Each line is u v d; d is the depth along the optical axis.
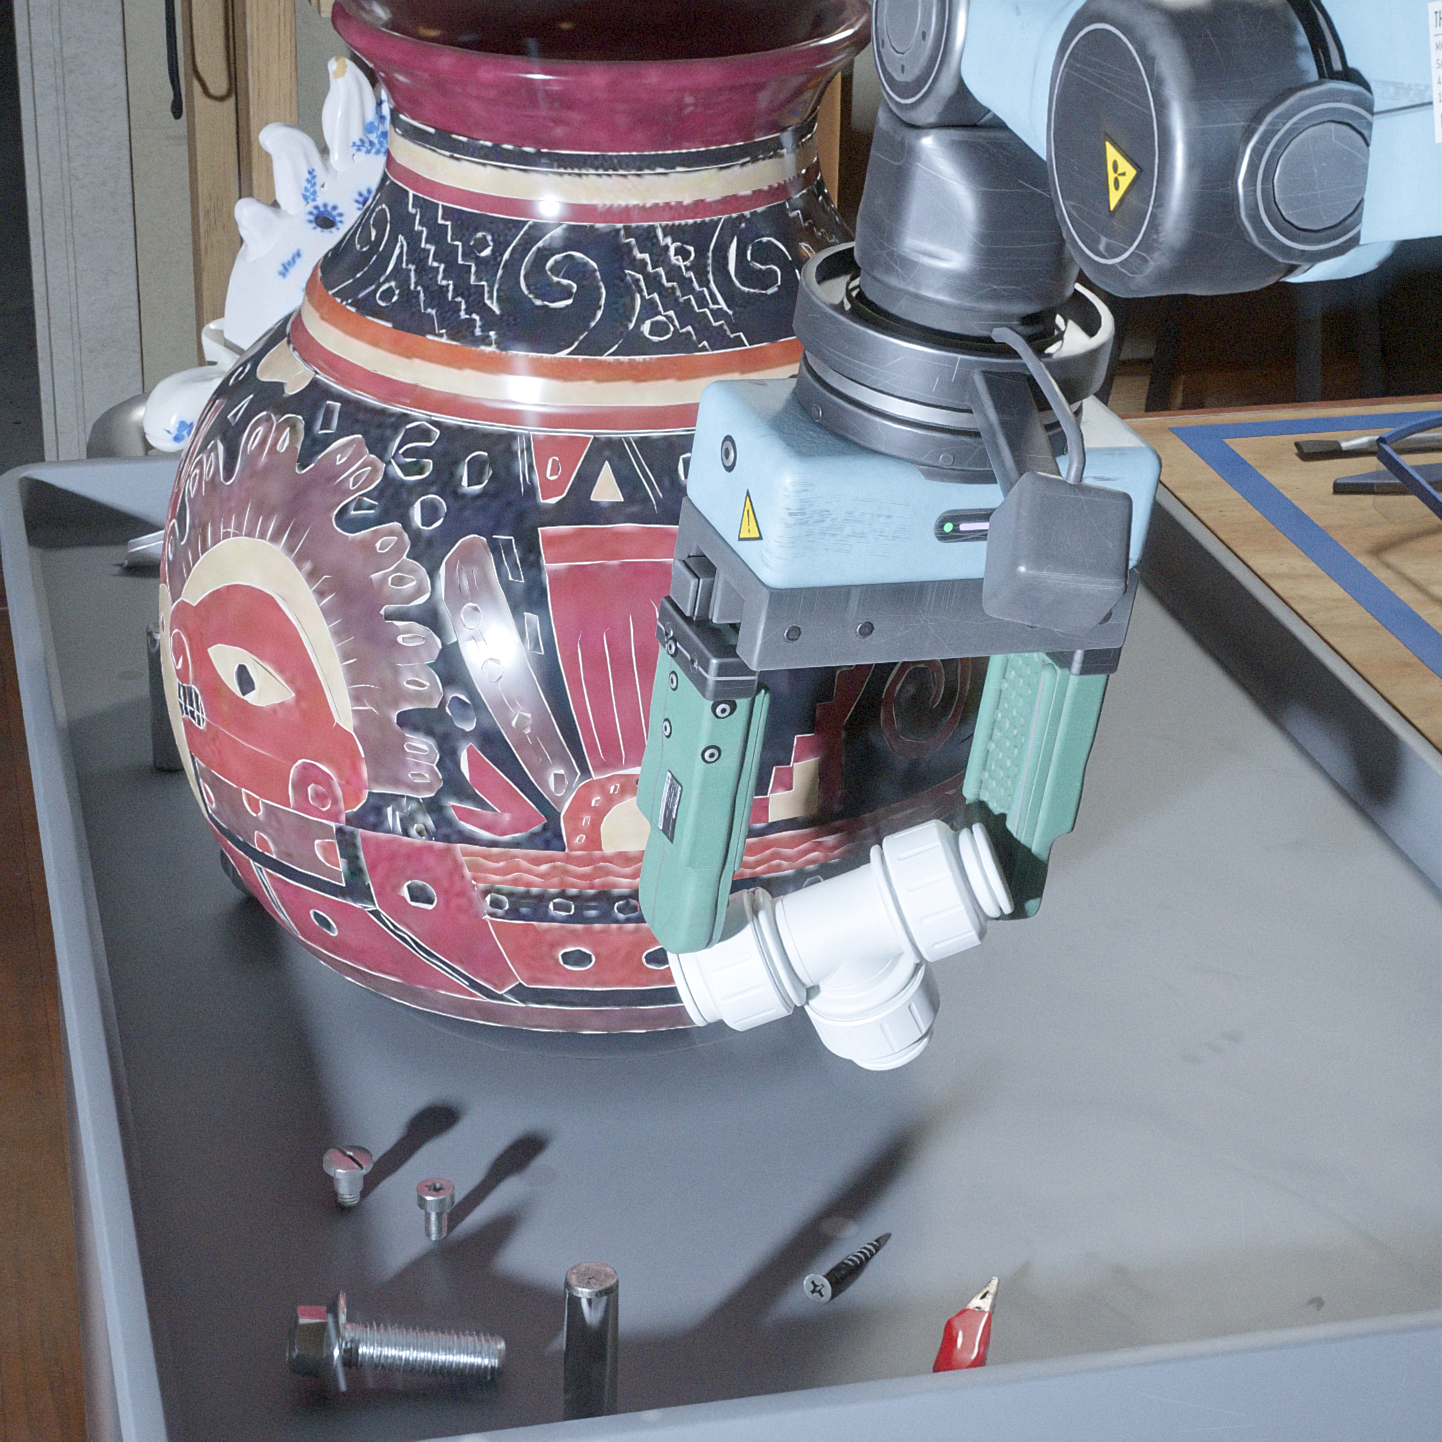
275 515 0.861
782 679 0.843
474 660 0.834
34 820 2.888
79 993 0.919
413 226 0.869
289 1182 0.889
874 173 0.710
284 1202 0.880
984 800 0.810
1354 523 1.441
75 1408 2.128
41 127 3.134
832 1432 0.759
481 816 0.847
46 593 1.256
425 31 0.909
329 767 0.859
